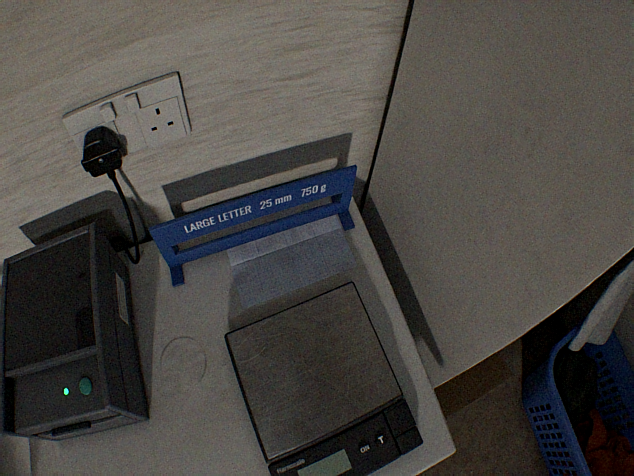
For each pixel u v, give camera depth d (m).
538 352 1.205
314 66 0.431
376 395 0.428
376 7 0.387
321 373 0.437
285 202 0.498
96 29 0.278
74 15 0.254
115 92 0.345
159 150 0.439
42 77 0.282
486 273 0.384
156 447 0.404
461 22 0.309
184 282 0.511
